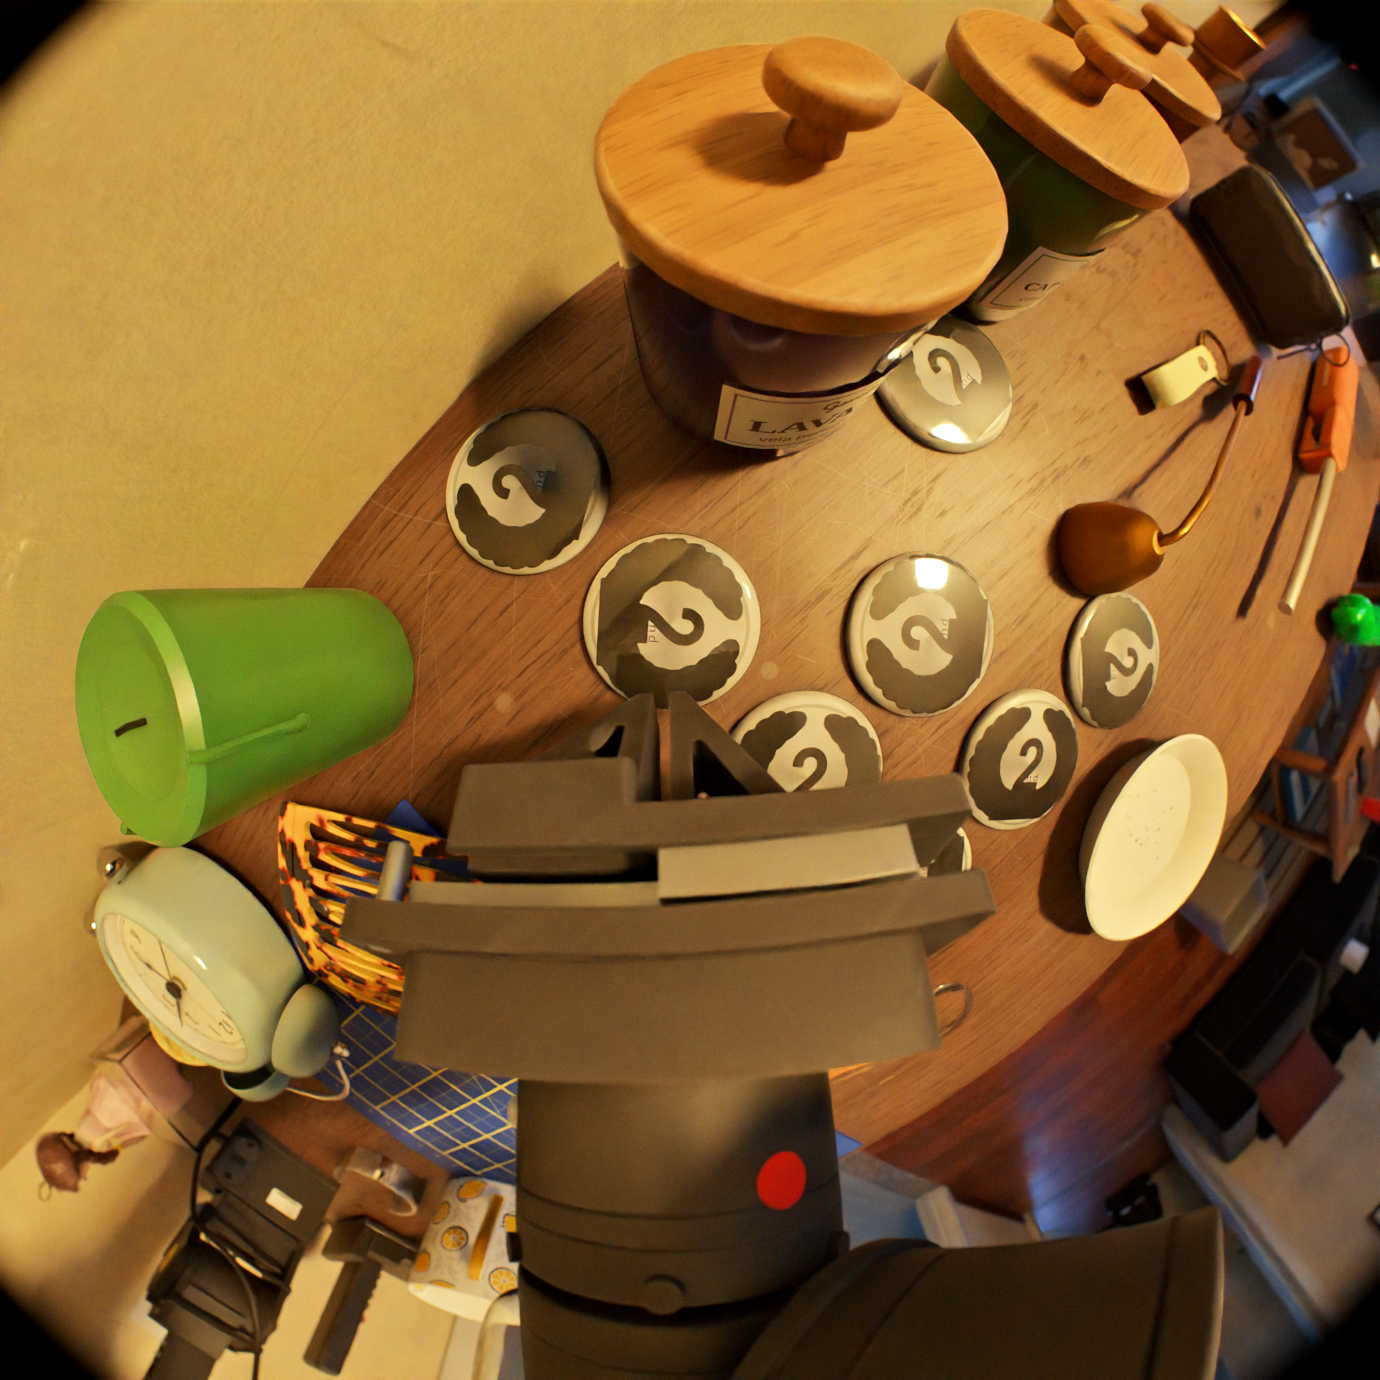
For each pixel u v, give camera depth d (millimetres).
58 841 94
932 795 76
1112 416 150
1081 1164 1386
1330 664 827
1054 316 144
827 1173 55
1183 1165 1309
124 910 118
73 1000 133
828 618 164
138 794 76
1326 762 670
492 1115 200
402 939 65
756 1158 51
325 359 93
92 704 71
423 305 104
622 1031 60
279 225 52
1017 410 151
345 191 57
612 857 84
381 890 75
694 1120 54
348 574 160
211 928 140
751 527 159
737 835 75
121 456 59
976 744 166
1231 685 169
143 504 73
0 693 52
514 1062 57
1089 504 148
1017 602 163
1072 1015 1160
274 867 179
